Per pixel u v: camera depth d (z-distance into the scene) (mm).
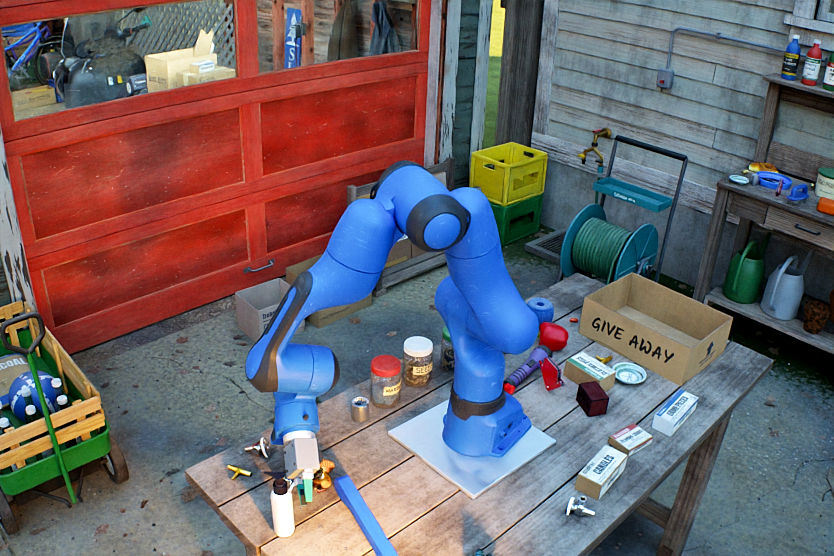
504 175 4329
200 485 1525
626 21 3974
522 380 1893
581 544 1418
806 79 3194
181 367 3284
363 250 1267
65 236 3076
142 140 3190
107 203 3181
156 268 3494
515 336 1435
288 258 4066
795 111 3439
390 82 4124
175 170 3371
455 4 4035
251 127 3571
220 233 3693
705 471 2140
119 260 3331
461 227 1255
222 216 3663
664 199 3500
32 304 2931
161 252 3482
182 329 3569
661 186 4142
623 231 3510
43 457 2306
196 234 3590
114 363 3281
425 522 1465
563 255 3589
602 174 4419
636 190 3603
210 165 3500
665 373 1942
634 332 1983
